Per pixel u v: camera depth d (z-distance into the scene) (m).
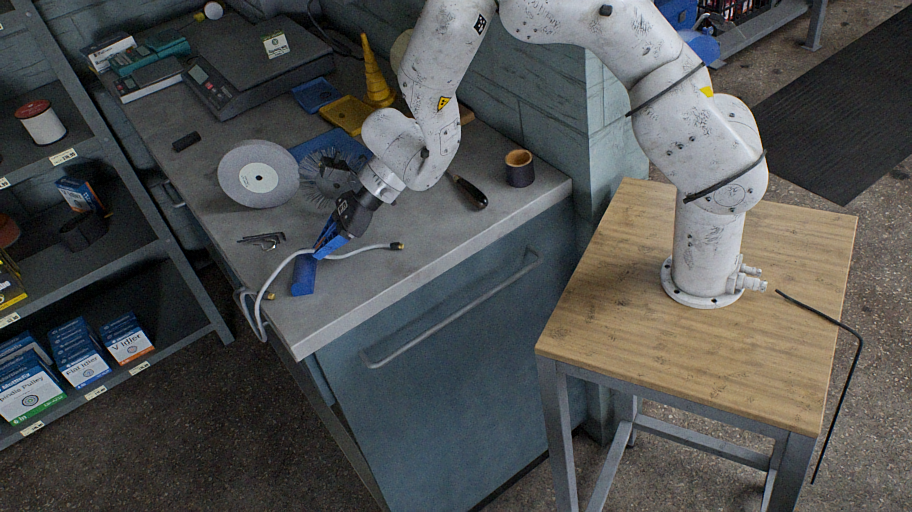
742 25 3.028
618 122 1.240
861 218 2.370
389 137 1.046
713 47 1.403
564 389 1.122
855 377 1.937
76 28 2.054
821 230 1.127
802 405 0.908
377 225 1.307
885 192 2.443
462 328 1.354
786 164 2.622
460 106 1.527
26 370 2.040
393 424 1.377
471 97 1.503
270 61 1.718
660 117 0.773
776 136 2.749
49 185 2.224
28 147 1.807
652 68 0.811
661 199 1.239
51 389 2.113
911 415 1.834
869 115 2.757
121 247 2.037
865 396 1.892
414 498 1.558
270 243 1.315
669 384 0.960
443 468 1.568
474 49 0.883
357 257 1.249
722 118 0.775
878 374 1.934
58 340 2.185
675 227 1.013
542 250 1.381
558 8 0.755
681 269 1.040
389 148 1.048
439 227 1.276
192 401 2.223
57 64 1.668
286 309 1.180
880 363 1.958
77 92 1.723
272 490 1.950
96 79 2.151
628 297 1.085
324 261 1.255
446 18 0.836
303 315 1.164
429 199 1.340
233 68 1.719
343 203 1.186
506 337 1.458
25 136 1.853
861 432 1.820
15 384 2.039
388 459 1.425
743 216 0.964
